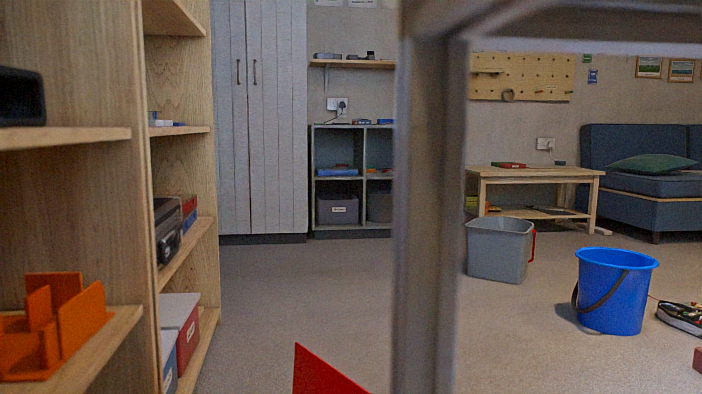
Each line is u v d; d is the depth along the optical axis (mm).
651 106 3623
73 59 751
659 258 2615
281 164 2744
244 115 2670
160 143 1569
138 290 824
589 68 3501
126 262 814
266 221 2785
